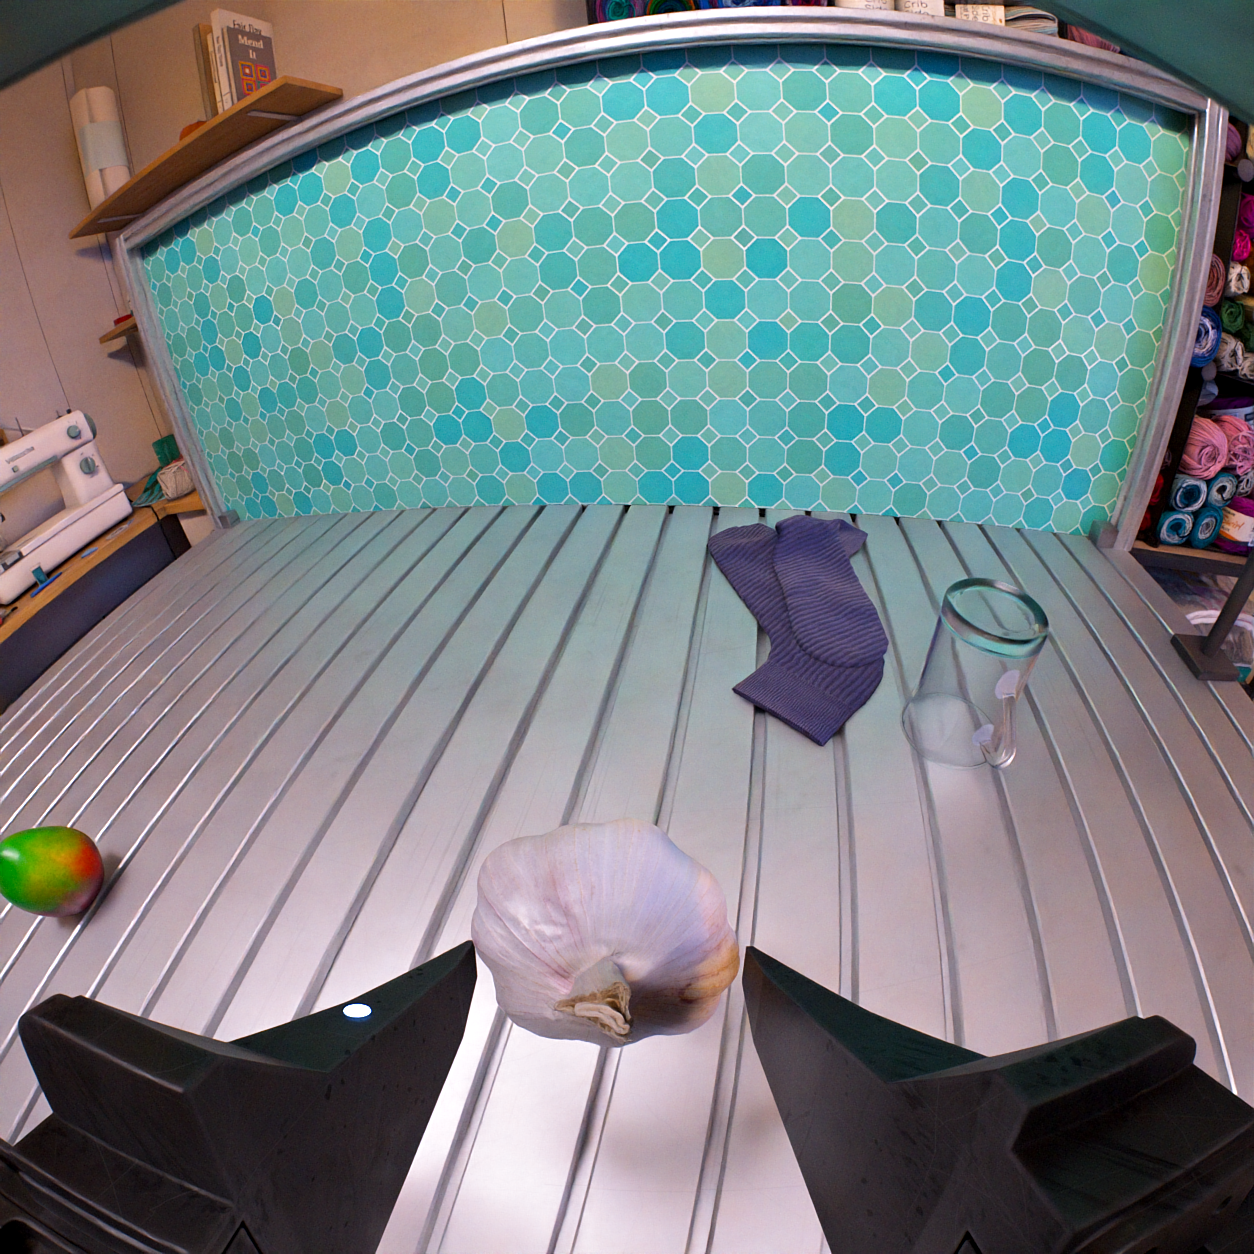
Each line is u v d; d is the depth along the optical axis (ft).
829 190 1.349
